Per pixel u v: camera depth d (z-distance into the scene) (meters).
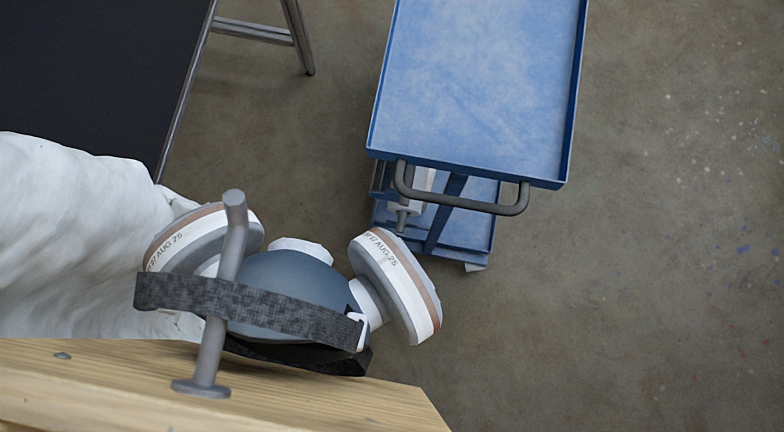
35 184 0.344
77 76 0.652
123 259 0.462
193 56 0.953
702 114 1.873
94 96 0.692
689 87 1.895
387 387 0.436
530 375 1.693
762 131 1.858
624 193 1.815
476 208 0.825
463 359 1.705
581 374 1.692
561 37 0.920
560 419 1.664
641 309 1.733
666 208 1.803
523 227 1.793
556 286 1.751
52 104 0.619
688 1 1.966
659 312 1.730
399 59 0.914
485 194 1.697
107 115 0.729
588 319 1.728
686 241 1.779
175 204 0.589
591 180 1.826
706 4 1.963
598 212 1.802
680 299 1.739
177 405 0.194
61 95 0.631
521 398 1.678
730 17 1.951
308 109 1.888
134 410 0.194
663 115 1.873
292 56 1.932
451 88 0.902
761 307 1.731
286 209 1.813
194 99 1.900
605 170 1.833
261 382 0.306
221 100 1.898
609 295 1.743
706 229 1.786
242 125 1.878
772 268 1.757
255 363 0.419
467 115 0.891
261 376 0.336
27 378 0.196
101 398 0.195
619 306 1.736
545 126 0.886
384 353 1.711
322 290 0.335
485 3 0.935
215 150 1.859
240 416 0.194
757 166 1.831
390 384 0.472
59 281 0.415
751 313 1.727
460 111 0.893
